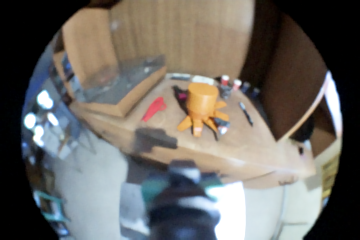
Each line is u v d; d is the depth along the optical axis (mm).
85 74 269
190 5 121
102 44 250
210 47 308
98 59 299
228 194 244
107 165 867
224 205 224
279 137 207
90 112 319
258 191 685
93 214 464
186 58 396
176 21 217
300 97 98
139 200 234
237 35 201
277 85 212
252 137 239
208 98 189
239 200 226
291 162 171
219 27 200
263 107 334
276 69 192
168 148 273
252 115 296
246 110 310
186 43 322
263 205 566
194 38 288
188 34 275
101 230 362
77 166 776
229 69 371
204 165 308
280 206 461
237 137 240
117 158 930
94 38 163
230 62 337
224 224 182
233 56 304
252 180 342
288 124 165
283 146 213
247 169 239
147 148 351
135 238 144
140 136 264
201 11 145
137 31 269
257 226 421
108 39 260
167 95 347
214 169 318
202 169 361
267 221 410
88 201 545
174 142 232
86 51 180
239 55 285
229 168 270
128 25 220
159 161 485
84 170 771
